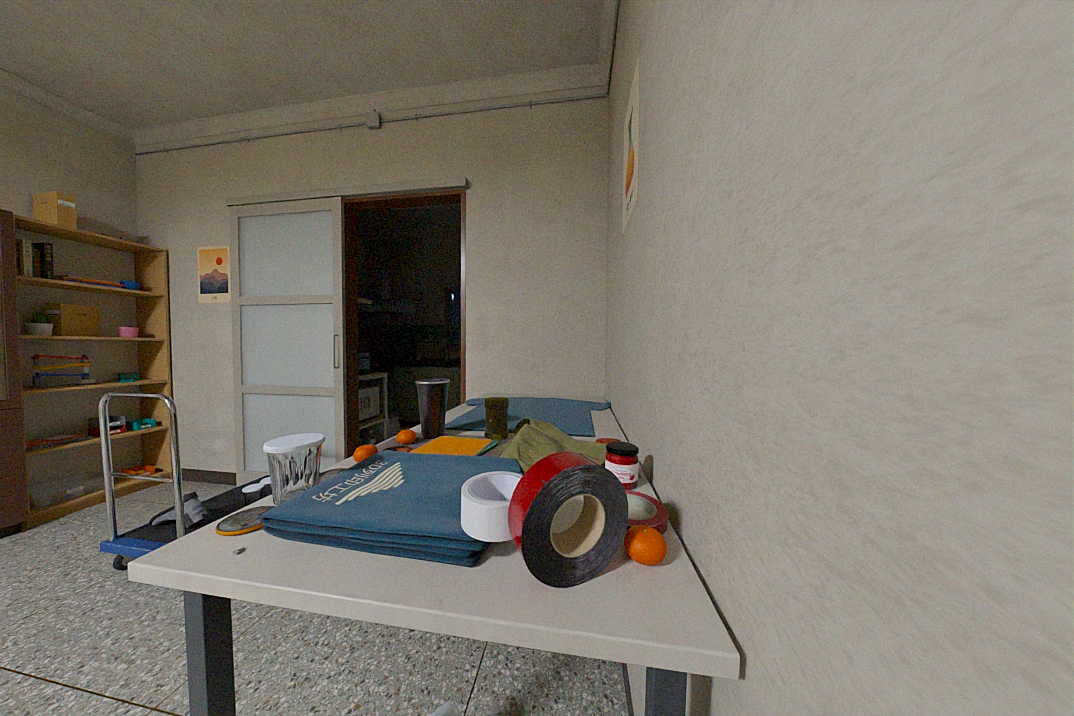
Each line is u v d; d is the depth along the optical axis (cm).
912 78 14.1
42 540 157.1
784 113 23.3
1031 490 10.2
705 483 37.1
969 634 11.8
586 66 167.4
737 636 29.1
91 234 187.7
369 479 54.4
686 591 33.8
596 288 177.8
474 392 191.8
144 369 228.4
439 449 78.1
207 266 219.4
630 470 57.6
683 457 45.0
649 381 67.2
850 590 17.2
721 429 33.2
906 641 14.1
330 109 196.4
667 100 55.2
